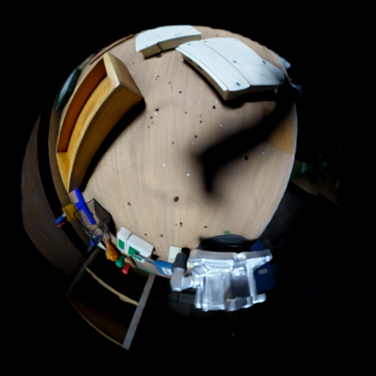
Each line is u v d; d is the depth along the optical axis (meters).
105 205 0.184
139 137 0.108
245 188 0.115
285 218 1.040
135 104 0.082
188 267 0.243
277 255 0.929
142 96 0.076
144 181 0.136
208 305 0.069
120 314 0.274
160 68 0.056
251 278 0.088
